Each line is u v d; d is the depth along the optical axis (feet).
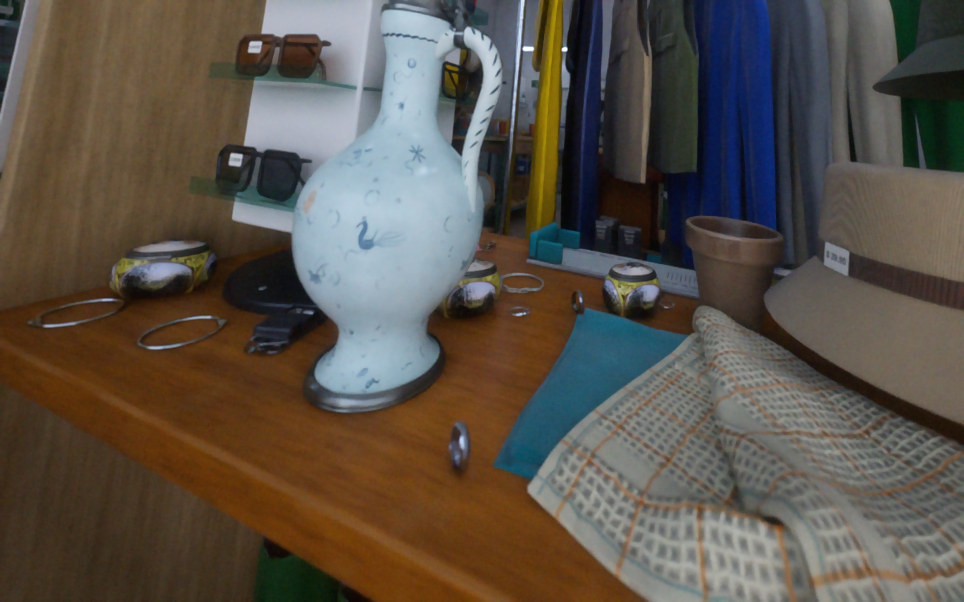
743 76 2.921
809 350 1.420
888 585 0.588
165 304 1.360
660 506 0.708
